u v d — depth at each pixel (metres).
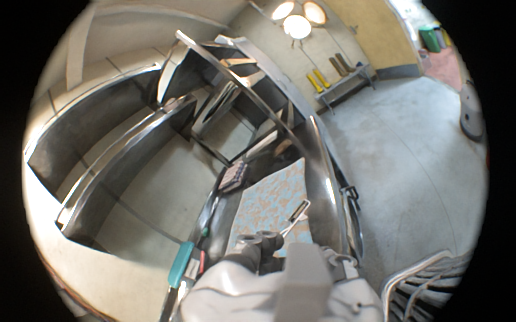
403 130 0.871
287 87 1.516
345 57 1.555
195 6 0.725
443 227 0.238
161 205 0.559
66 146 0.172
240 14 1.387
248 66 1.112
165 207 0.570
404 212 0.587
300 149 0.484
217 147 0.995
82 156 0.299
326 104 2.082
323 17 1.010
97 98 0.245
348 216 0.445
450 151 0.323
